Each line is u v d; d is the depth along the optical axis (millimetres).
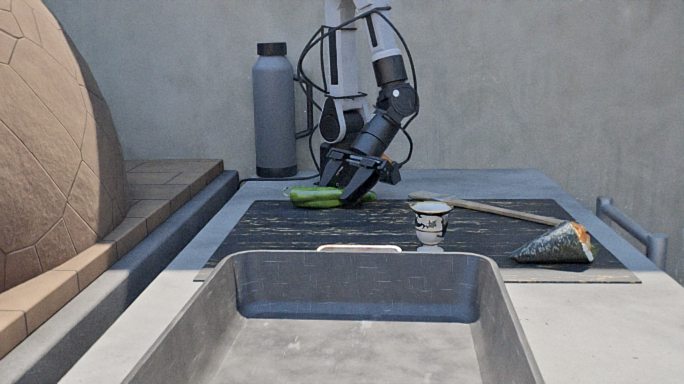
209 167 1425
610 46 1446
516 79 1473
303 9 1468
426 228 889
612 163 1503
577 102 1477
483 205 1129
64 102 877
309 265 733
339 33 1278
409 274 723
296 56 1492
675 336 657
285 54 1416
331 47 1295
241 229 1050
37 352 650
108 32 1504
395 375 588
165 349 525
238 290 724
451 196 1188
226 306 684
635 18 1431
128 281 874
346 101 1308
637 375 584
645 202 1517
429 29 1461
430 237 892
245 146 1545
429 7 1450
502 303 595
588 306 734
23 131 776
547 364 606
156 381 500
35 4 958
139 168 1428
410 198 1243
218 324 652
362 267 727
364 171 1158
